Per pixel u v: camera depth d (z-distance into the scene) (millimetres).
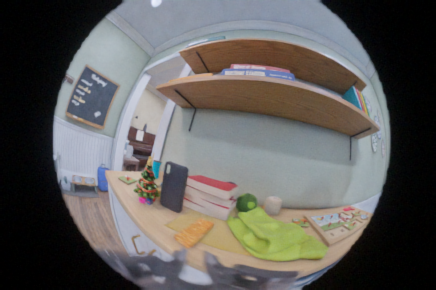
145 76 1267
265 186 468
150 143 3043
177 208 254
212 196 306
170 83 435
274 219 286
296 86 261
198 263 91
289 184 432
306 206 366
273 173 471
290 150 467
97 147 819
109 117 999
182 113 712
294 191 414
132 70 1140
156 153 695
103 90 742
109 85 819
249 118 565
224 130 593
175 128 703
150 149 2825
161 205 262
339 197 280
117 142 1057
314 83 473
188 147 639
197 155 609
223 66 634
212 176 558
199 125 647
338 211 196
